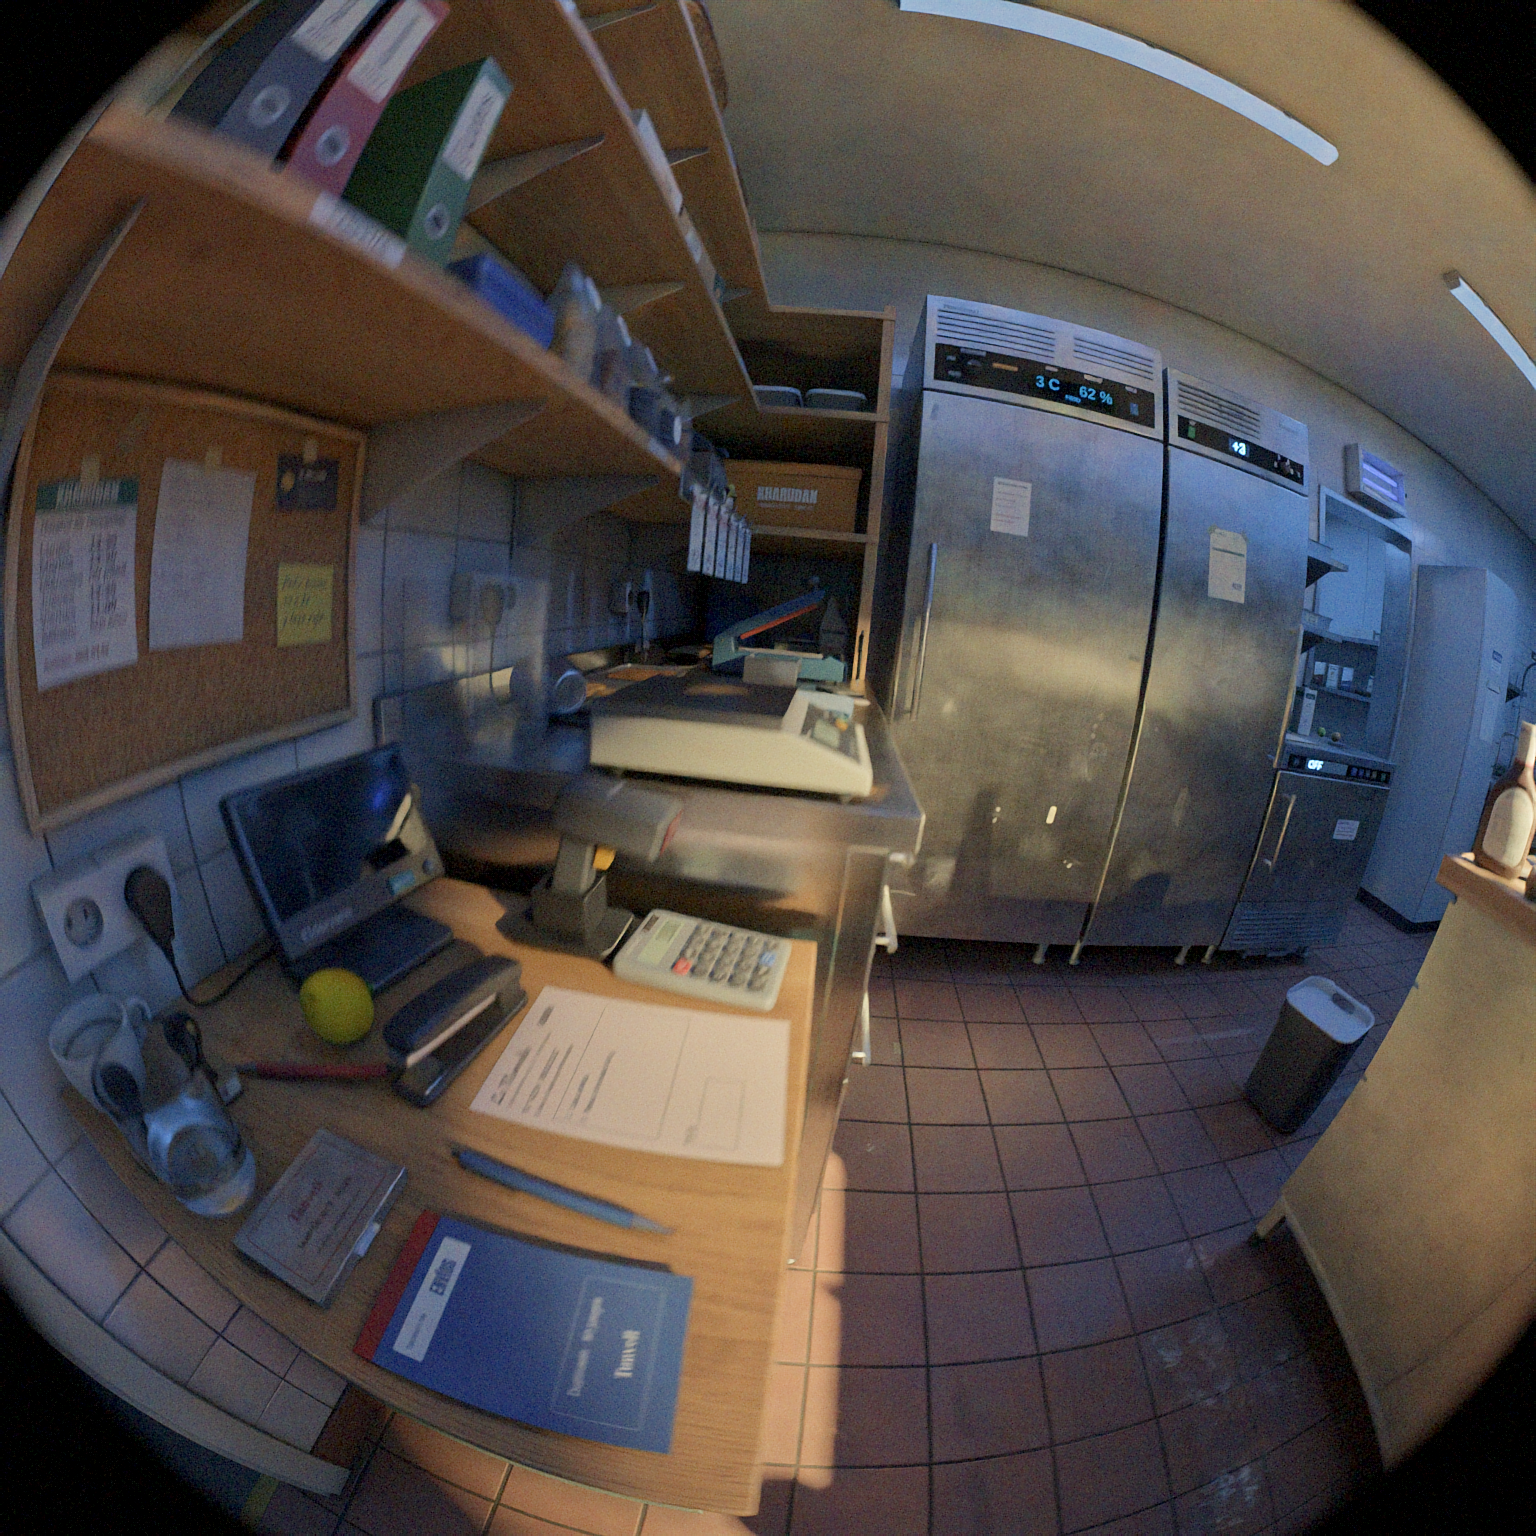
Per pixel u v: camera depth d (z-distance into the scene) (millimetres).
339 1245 168
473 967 384
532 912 533
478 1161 259
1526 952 280
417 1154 258
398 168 194
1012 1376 521
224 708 351
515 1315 172
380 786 453
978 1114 1170
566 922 499
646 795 501
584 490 813
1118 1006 1562
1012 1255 781
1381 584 2344
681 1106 346
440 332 282
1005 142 1047
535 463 710
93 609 198
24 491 104
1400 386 1271
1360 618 2587
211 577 313
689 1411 143
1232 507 1295
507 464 706
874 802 576
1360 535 2489
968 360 1295
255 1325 215
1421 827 1770
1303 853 1521
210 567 309
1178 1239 727
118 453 182
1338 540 2731
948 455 1370
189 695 310
